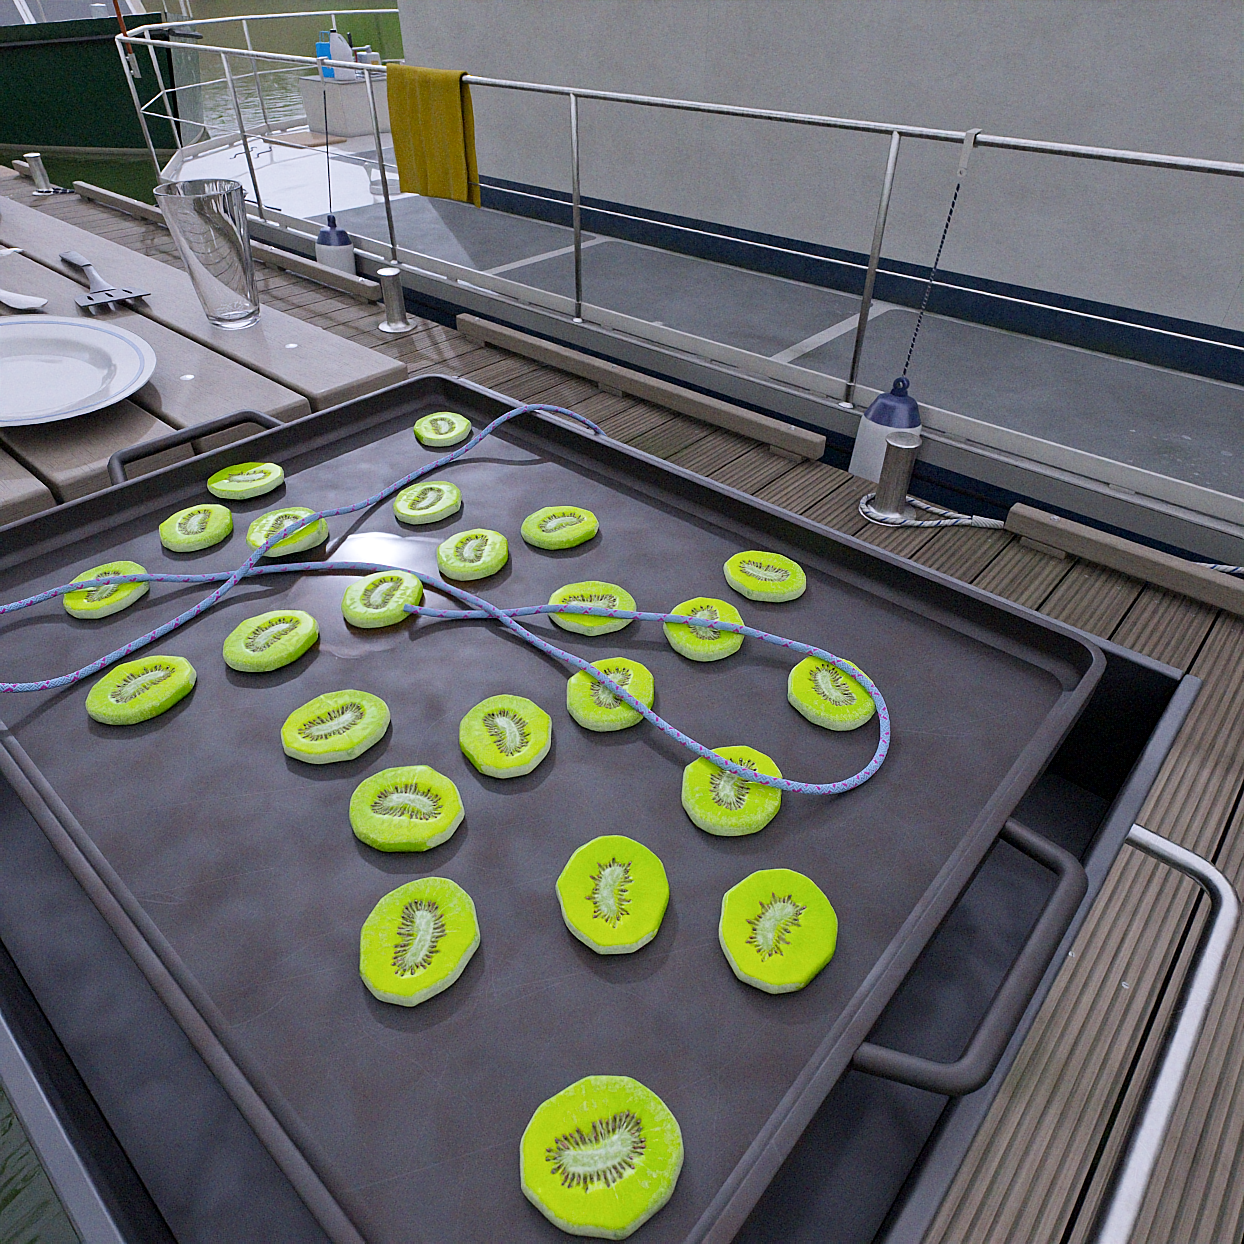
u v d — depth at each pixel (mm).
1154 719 462
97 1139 315
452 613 465
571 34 3761
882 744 387
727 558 516
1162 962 1145
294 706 413
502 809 363
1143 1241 895
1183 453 2326
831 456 2665
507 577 499
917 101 2950
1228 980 1124
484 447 632
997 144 1980
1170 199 2602
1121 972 1133
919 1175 262
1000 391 2659
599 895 322
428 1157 258
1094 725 488
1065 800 505
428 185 3336
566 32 3773
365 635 456
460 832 353
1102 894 1228
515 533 538
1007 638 448
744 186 3540
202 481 581
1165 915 1201
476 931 311
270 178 5235
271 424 618
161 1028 397
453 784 366
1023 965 278
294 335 959
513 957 309
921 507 2081
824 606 477
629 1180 247
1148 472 2096
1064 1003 1099
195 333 964
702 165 3626
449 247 3982
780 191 3443
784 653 445
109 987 413
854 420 2550
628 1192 244
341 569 504
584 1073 277
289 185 5074
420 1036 287
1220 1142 970
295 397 824
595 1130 259
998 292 3061
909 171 3074
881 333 3071
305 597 484
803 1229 334
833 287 3481
